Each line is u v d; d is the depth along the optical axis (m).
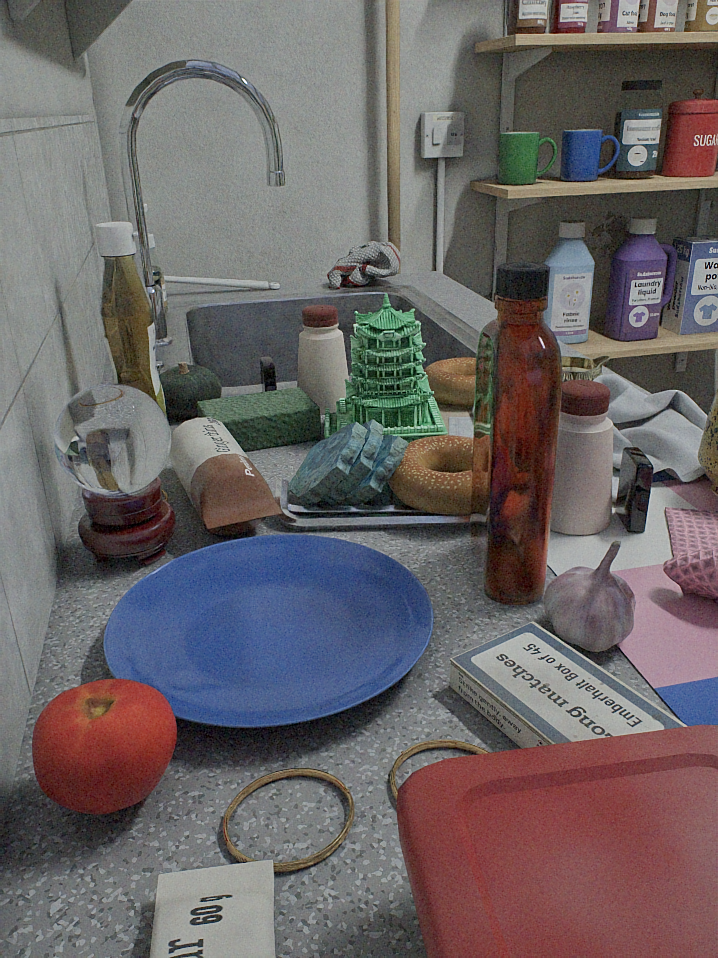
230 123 1.580
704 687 0.448
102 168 1.514
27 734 0.430
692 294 1.785
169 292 1.471
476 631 0.503
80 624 0.521
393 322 0.749
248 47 1.533
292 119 1.602
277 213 1.668
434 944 0.256
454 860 0.277
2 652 0.408
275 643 0.487
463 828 0.292
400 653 0.463
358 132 1.639
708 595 0.520
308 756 0.410
